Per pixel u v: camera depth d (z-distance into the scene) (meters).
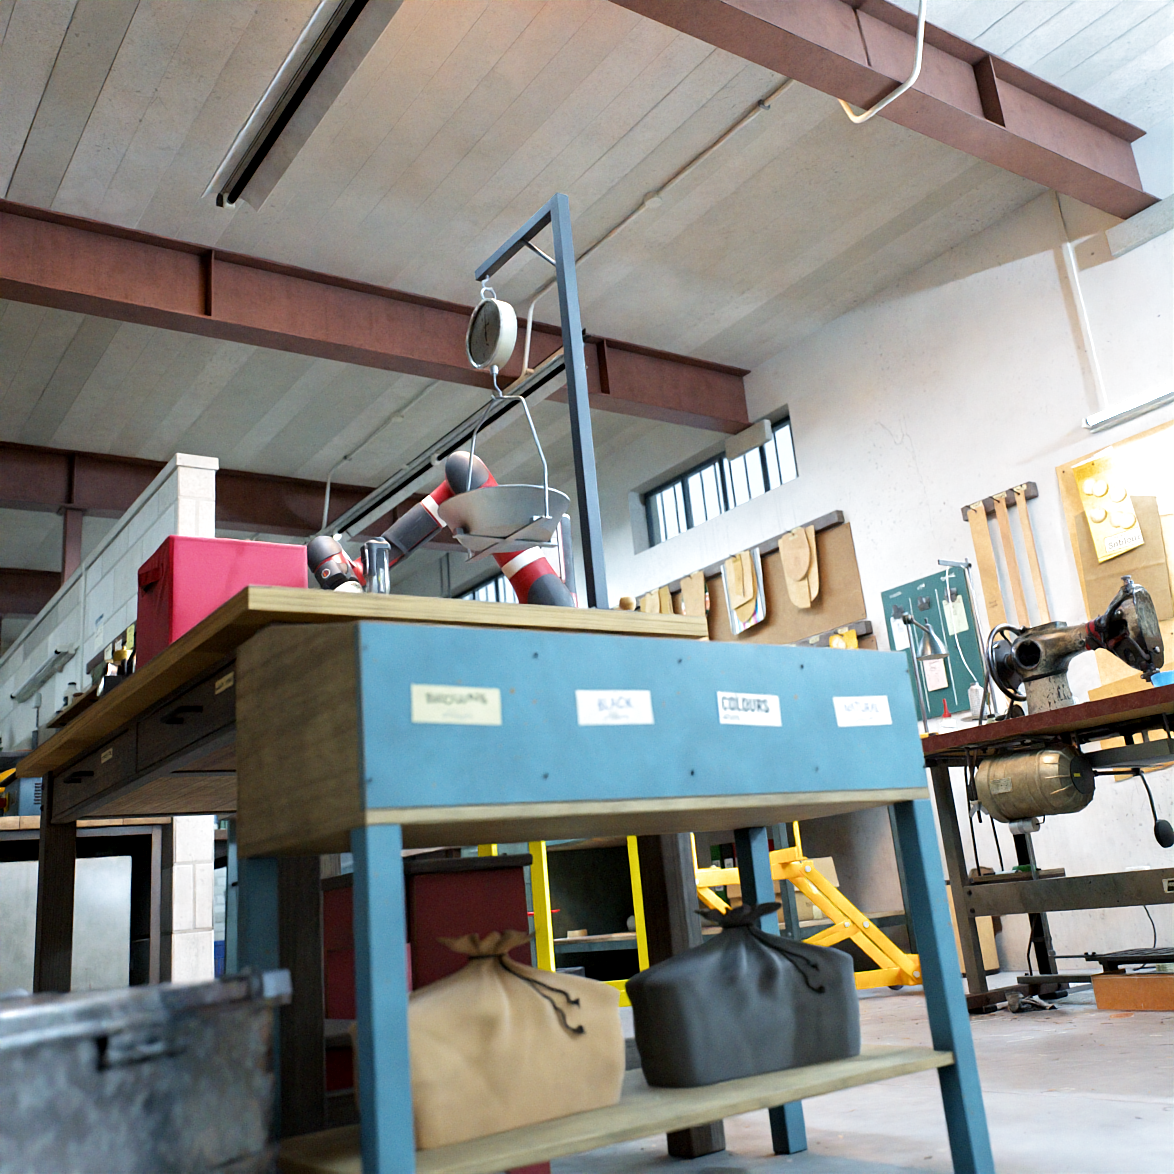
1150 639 3.312
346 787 1.289
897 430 5.525
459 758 1.326
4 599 8.313
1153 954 3.158
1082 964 4.521
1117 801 4.471
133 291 4.599
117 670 2.951
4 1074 0.939
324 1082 1.604
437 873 1.893
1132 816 4.418
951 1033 1.629
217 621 1.796
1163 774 4.338
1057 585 4.767
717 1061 1.564
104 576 5.478
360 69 3.881
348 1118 1.619
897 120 3.886
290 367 5.843
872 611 5.541
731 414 6.311
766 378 6.294
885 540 5.519
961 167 4.755
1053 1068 2.378
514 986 1.437
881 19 3.879
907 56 3.913
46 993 1.377
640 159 4.496
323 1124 1.587
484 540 2.390
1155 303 4.544
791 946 1.703
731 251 5.206
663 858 2.027
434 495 3.117
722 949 1.656
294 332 4.950
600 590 2.123
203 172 4.309
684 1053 1.549
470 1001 1.387
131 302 4.506
